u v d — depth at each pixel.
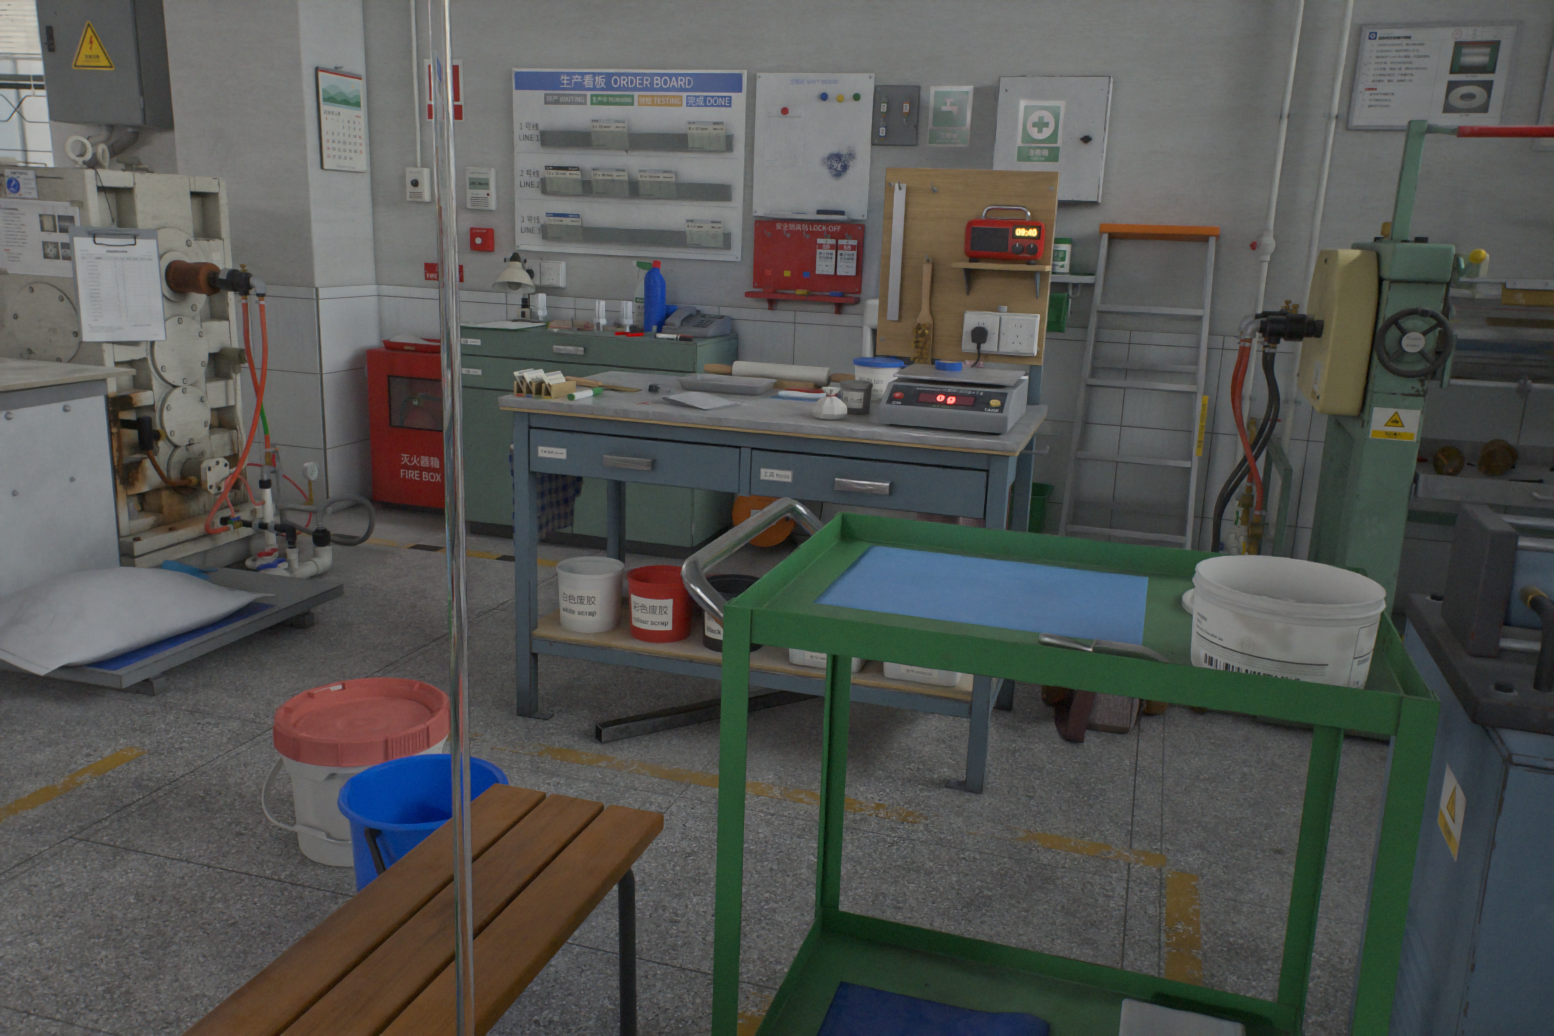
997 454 2.516
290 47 4.561
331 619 3.691
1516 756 1.207
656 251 4.688
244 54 4.624
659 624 2.925
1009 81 4.066
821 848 1.775
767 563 4.477
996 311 3.010
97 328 3.660
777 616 1.237
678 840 2.459
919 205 3.012
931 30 4.240
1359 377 2.998
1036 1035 1.578
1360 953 1.797
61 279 3.679
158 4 5.081
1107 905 2.288
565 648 2.955
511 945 1.352
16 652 2.937
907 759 2.873
